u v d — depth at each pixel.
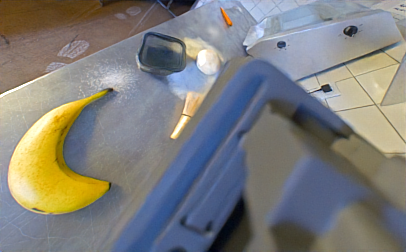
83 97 0.232
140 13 1.377
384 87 0.457
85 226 0.173
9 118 0.176
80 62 0.252
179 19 0.511
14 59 0.693
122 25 1.180
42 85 0.208
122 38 1.122
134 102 0.278
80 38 0.927
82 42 0.923
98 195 0.180
